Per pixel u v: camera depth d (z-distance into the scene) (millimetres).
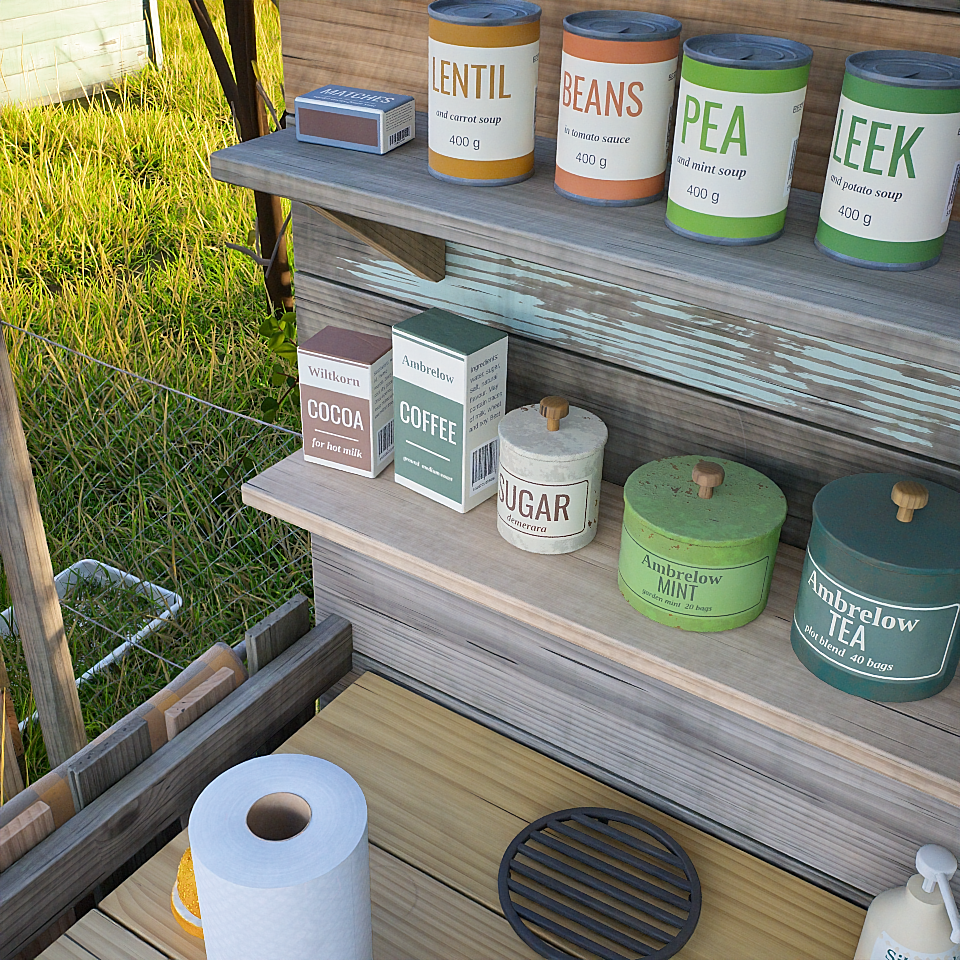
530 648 1181
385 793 1175
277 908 804
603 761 1192
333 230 1089
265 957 830
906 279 688
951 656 790
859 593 764
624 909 1065
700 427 958
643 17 786
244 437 3415
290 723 1340
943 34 739
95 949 1018
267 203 3890
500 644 1203
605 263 718
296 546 2829
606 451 1021
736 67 676
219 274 4203
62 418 3495
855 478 827
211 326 3808
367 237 925
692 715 1099
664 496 858
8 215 4761
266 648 1256
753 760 1081
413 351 939
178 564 2849
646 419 984
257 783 872
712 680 815
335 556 1289
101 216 4844
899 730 776
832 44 778
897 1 745
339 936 847
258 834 872
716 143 700
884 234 688
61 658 2014
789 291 669
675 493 862
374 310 1101
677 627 857
